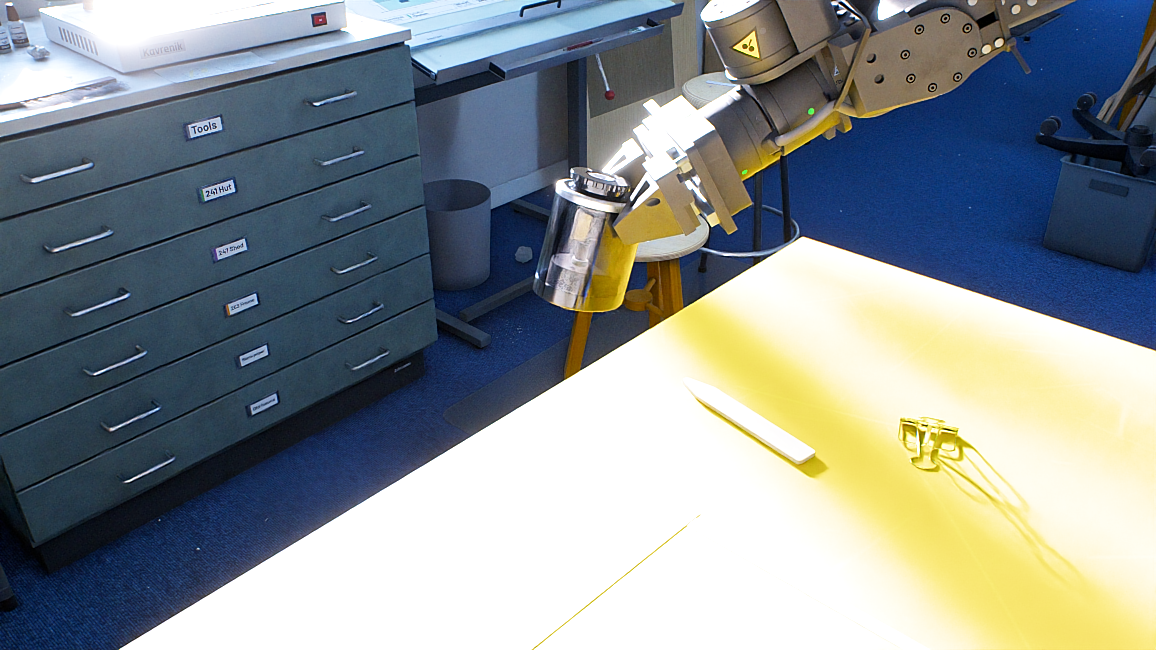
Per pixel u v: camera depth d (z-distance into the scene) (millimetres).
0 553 1974
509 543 766
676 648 675
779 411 919
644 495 815
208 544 1992
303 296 2090
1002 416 911
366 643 680
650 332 1047
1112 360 995
